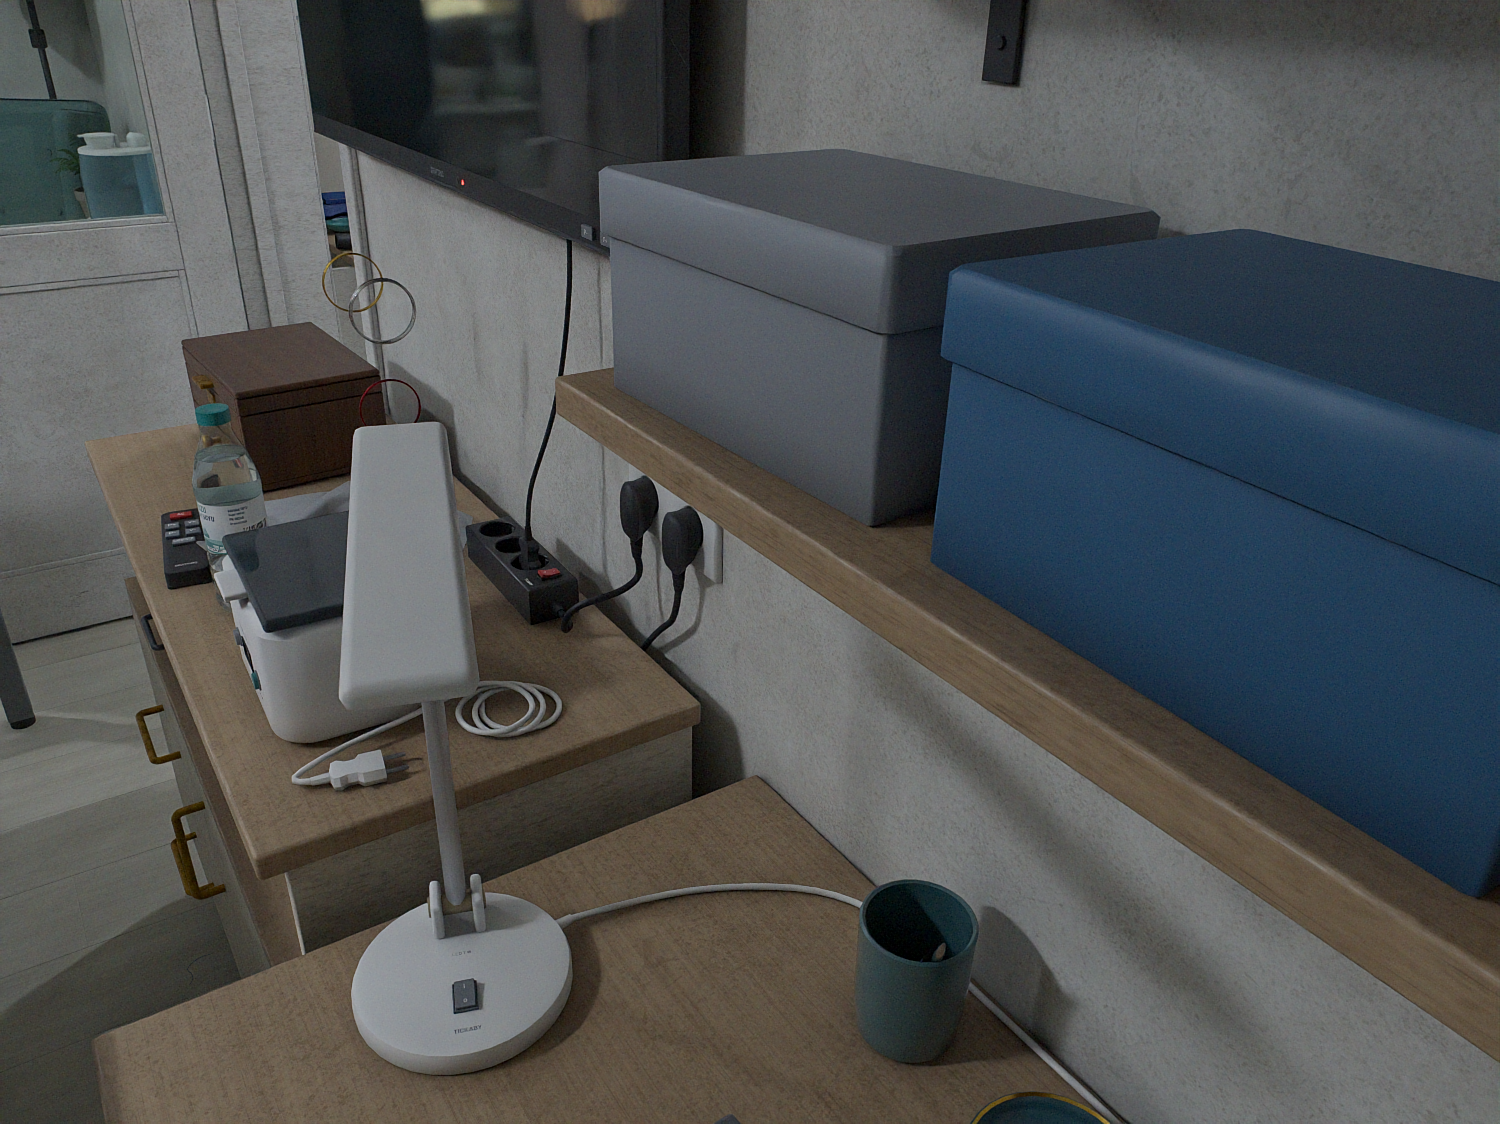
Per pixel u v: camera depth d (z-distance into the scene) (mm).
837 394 503
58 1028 1671
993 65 622
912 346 479
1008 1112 730
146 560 1274
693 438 603
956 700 790
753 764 1066
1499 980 287
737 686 1055
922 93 678
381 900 951
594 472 1209
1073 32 580
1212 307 376
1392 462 295
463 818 964
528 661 1108
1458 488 283
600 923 886
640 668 1102
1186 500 359
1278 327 356
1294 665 339
